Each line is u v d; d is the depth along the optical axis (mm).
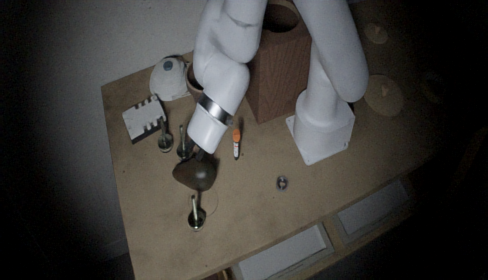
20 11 869
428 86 1115
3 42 891
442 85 1143
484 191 1460
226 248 876
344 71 712
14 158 1132
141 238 883
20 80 987
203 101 803
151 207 926
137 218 909
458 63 1216
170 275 839
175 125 1055
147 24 1086
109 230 1565
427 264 1656
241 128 1051
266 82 973
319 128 953
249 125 1057
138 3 1032
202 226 890
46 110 1092
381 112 1070
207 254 867
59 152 1211
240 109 1085
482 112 1101
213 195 946
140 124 1017
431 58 1217
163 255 863
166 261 856
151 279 832
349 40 669
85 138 1229
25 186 1223
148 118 1028
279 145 1024
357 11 1332
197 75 820
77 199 1378
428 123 1071
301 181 968
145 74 1155
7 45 903
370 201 1548
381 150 1018
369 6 1352
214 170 922
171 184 960
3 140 1070
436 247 1699
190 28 1159
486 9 1237
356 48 691
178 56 1194
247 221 911
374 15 1325
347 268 1664
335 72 715
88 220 1473
